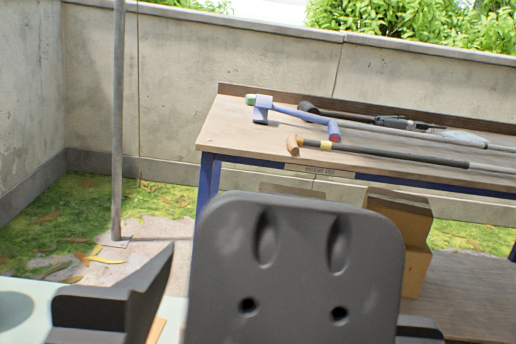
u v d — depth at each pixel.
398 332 0.169
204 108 2.582
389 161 1.230
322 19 4.912
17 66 1.996
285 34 2.403
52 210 2.261
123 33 1.712
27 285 0.599
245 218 0.091
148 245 2.086
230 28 2.406
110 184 2.630
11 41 1.919
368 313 0.093
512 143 1.664
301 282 0.092
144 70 2.498
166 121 2.614
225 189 2.782
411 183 1.207
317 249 0.092
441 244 2.527
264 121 1.391
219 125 1.325
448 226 2.771
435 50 2.430
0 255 1.844
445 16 4.682
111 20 2.393
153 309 0.208
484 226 2.851
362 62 2.479
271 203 0.091
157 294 0.210
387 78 2.513
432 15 4.365
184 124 2.621
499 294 1.728
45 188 2.444
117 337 0.164
